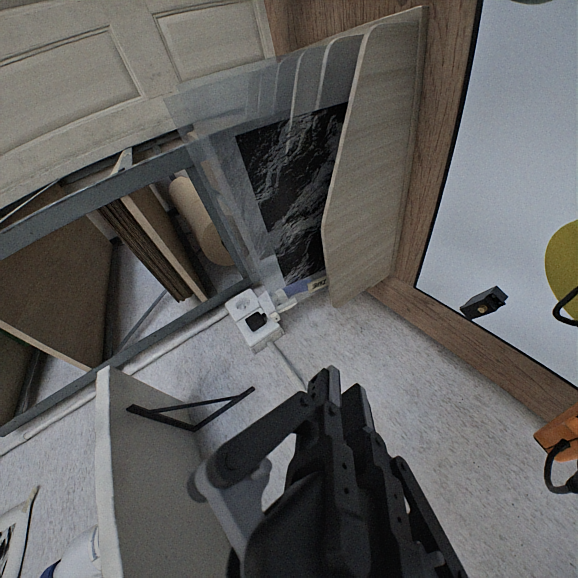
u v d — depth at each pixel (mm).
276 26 281
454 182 219
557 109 126
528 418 303
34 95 759
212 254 620
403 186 261
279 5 255
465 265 259
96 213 1013
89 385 535
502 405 325
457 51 154
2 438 465
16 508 343
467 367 380
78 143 932
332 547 56
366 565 52
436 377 382
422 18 151
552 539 205
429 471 294
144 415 303
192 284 530
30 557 287
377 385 398
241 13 976
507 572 199
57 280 550
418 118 212
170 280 548
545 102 130
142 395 332
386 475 89
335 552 54
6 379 509
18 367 562
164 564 177
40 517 331
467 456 294
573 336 189
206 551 234
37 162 879
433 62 172
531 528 219
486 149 179
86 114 898
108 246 1031
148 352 573
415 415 350
